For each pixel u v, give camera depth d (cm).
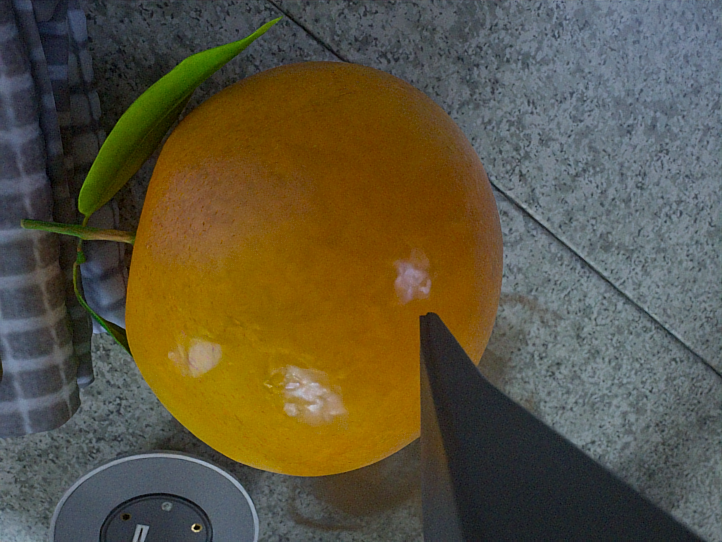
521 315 26.0
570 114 23.3
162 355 13.9
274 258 12.4
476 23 21.4
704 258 26.8
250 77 15.5
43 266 15.8
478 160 15.4
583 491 5.2
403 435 14.6
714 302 27.8
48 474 24.3
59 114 16.6
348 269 12.4
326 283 12.4
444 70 21.8
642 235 25.8
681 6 22.6
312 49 20.7
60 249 16.9
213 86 20.5
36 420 16.9
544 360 27.0
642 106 23.7
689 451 30.9
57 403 17.1
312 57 20.7
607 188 24.7
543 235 24.9
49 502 24.7
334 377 12.8
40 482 24.3
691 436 30.5
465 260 13.5
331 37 20.6
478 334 14.5
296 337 12.5
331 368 12.7
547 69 22.5
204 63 14.4
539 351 26.8
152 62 19.8
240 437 14.1
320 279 12.3
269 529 27.3
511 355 26.6
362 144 13.0
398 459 27.3
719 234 26.6
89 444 24.1
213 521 23.9
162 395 14.9
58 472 24.3
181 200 13.4
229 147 13.3
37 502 24.6
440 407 7.0
